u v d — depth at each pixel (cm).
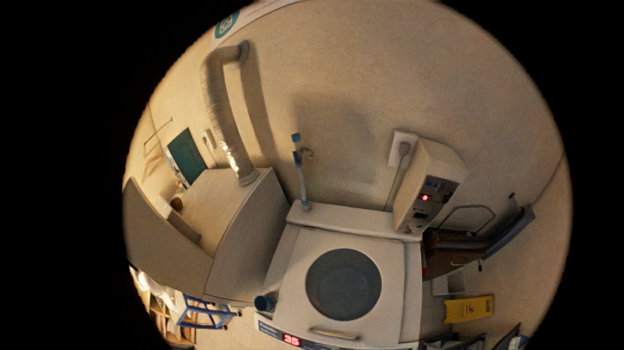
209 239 25.8
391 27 9.6
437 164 24.7
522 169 22.5
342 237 48.6
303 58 19.2
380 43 14.6
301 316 30.9
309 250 45.1
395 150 35.9
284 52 16.8
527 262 26.0
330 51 17.8
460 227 63.2
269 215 49.2
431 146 28.5
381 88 24.9
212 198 36.0
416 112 27.8
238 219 32.5
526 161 18.7
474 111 20.4
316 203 56.2
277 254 45.1
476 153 30.0
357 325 30.0
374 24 9.8
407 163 38.4
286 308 32.0
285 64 20.1
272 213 51.2
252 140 41.5
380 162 43.5
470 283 82.5
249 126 36.5
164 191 52.4
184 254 13.2
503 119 15.9
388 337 26.8
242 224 34.4
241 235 34.0
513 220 35.9
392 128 33.4
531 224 29.2
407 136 31.6
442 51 11.0
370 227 49.4
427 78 19.2
